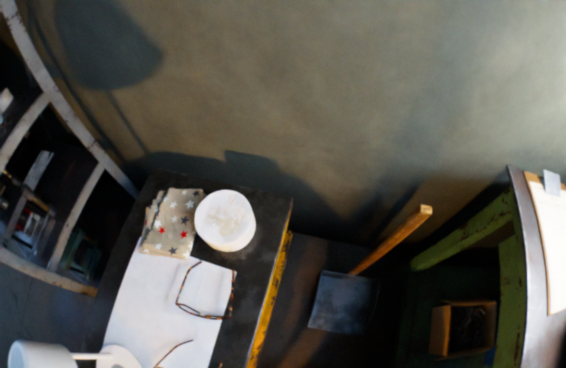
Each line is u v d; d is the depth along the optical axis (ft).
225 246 1.797
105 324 1.520
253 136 2.040
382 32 1.021
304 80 1.434
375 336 2.848
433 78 1.135
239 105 1.760
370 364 2.615
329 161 2.069
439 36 0.913
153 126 2.266
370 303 3.062
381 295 3.183
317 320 3.041
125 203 3.708
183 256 1.865
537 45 0.614
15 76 1.846
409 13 0.878
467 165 1.592
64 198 2.270
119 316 1.583
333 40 1.149
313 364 2.688
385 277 3.330
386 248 1.898
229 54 1.378
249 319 1.648
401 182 2.037
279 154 2.167
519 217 0.980
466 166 1.605
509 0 0.537
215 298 1.736
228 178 2.812
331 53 1.223
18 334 2.109
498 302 2.169
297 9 1.038
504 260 1.348
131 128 2.403
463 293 2.526
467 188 1.815
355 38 1.101
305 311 3.130
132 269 1.840
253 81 1.534
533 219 0.943
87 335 1.420
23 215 1.788
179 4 1.089
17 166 2.704
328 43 1.173
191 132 2.204
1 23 0.856
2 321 2.075
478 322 2.061
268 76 1.472
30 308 2.623
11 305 2.471
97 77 1.746
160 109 2.002
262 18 1.123
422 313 2.474
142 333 1.525
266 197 2.228
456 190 1.890
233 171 2.640
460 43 0.888
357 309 3.091
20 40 0.902
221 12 1.122
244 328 1.607
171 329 1.572
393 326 2.900
